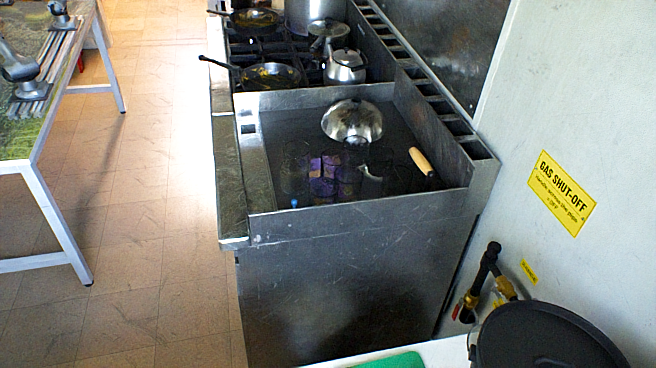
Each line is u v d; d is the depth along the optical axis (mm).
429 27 1533
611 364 809
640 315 841
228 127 1505
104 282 2085
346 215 1165
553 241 1044
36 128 1694
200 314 1979
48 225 2335
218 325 1943
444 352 936
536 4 1012
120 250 2231
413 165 1382
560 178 995
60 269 2130
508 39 1122
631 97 804
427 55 1572
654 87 761
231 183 1290
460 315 1429
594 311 949
